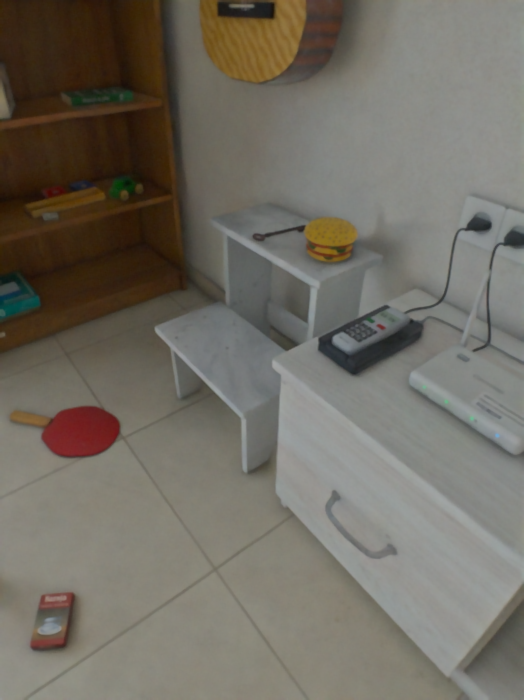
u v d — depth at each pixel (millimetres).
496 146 752
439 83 789
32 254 1717
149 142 1603
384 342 805
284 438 899
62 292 1666
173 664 816
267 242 1048
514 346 826
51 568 954
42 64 1438
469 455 631
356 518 793
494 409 652
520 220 756
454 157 818
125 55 1511
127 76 1554
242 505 1078
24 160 1545
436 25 754
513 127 720
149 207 1808
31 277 1754
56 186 1650
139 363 1487
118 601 903
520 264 794
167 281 1799
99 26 1480
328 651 834
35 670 804
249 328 1212
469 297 900
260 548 994
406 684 790
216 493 1104
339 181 1060
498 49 694
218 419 1295
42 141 1549
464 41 729
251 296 1326
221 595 914
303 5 788
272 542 1005
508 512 560
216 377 1059
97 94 1375
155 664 815
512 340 841
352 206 1057
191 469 1159
